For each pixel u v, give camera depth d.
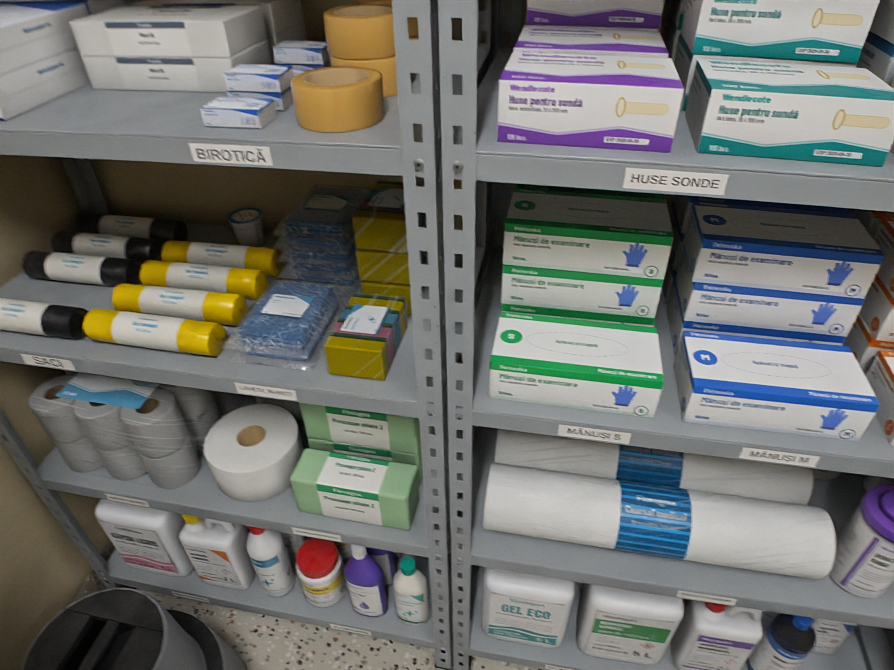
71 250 1.172
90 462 1.234
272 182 1.245
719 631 1.153
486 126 0.673
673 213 1.040
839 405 0.758
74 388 1.168
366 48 0.724
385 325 0.912
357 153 0.643
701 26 0.650
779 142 0.579
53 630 1.098
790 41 0.641
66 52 0.812
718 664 1.226
